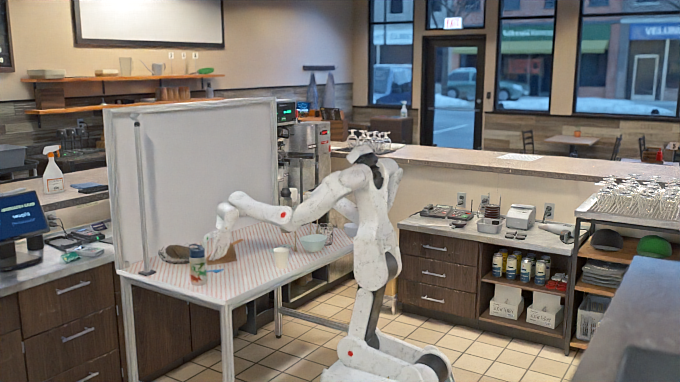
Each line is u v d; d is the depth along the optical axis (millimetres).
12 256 2922
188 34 7500
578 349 3880
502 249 4174
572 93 8922
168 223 3187
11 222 2846
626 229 3975
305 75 9704
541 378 3524
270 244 3346
